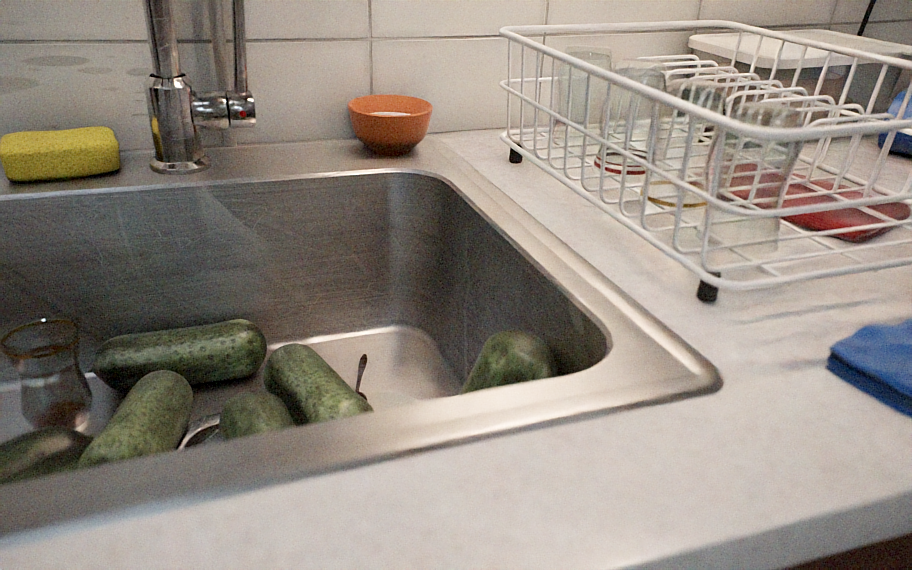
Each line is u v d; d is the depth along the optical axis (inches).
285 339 30.27
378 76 31.78
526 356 20.26
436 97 33.08
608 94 22.53
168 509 13.01
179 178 27.01
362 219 29.41
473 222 26.13
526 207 26.20
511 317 23.84
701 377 16.94
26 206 25.19
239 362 27.05
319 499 13.34
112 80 28.45
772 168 28.31
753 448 15.09
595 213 25.92
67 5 26.94
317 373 25.04
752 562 13.52
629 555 12.51
